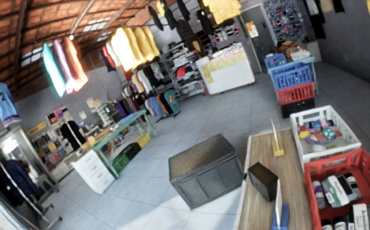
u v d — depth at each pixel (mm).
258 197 585
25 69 2671
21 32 1556
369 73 1393
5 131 2192
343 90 1708
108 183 2279
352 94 1510
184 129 3257
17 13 1138
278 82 1865
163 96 4235
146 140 3476
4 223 775
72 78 1555
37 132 3625
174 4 4645
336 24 1862
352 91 1558
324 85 2133
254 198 591
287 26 3673
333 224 305
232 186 1306
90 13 2967
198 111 3950
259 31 5122
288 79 1697
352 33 1493
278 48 2820
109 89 6604
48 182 3508
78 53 5095
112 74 6885
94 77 5996
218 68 4097
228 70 4025
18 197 1334
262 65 5714
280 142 778
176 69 5887
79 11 2580
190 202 1276
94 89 5918
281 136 866
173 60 5397
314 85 2012
